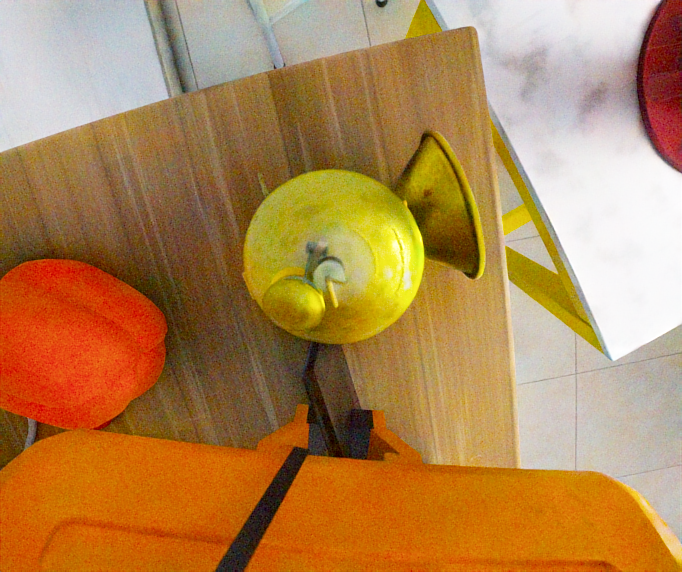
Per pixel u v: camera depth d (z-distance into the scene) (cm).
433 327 21.3
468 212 12.0
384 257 11.4
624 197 37.3
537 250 108.8
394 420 23.1
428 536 10.2
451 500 11.5
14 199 20.5
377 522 10.6
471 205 11.7
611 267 39.4
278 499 10.3
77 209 20.5
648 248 38.6
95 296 16.8
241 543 8.4
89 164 19.7
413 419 23.0
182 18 96.3
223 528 10.0
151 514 10.2
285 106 18.5
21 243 21.2
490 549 9.9
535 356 118.0
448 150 12.0
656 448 125.6
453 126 18.3
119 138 19.3
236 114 18.7
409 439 23.4
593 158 36.5
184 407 23.7
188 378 23.0
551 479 12.5
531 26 33.5
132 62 79.5
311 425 16.5
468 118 18.2
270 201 11.7
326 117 18.5
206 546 9.7
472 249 12.7
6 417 24.9
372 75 17.9
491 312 20.9
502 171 103.3
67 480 10.9
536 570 9.5
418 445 23.5
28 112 49.7
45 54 54.2
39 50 53.0
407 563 9.7
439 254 13.6
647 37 32.6
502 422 22.8
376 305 11.9
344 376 20.1
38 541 8.9
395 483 12.1
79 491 10.6
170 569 8.9
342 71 17.9
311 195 11.2
